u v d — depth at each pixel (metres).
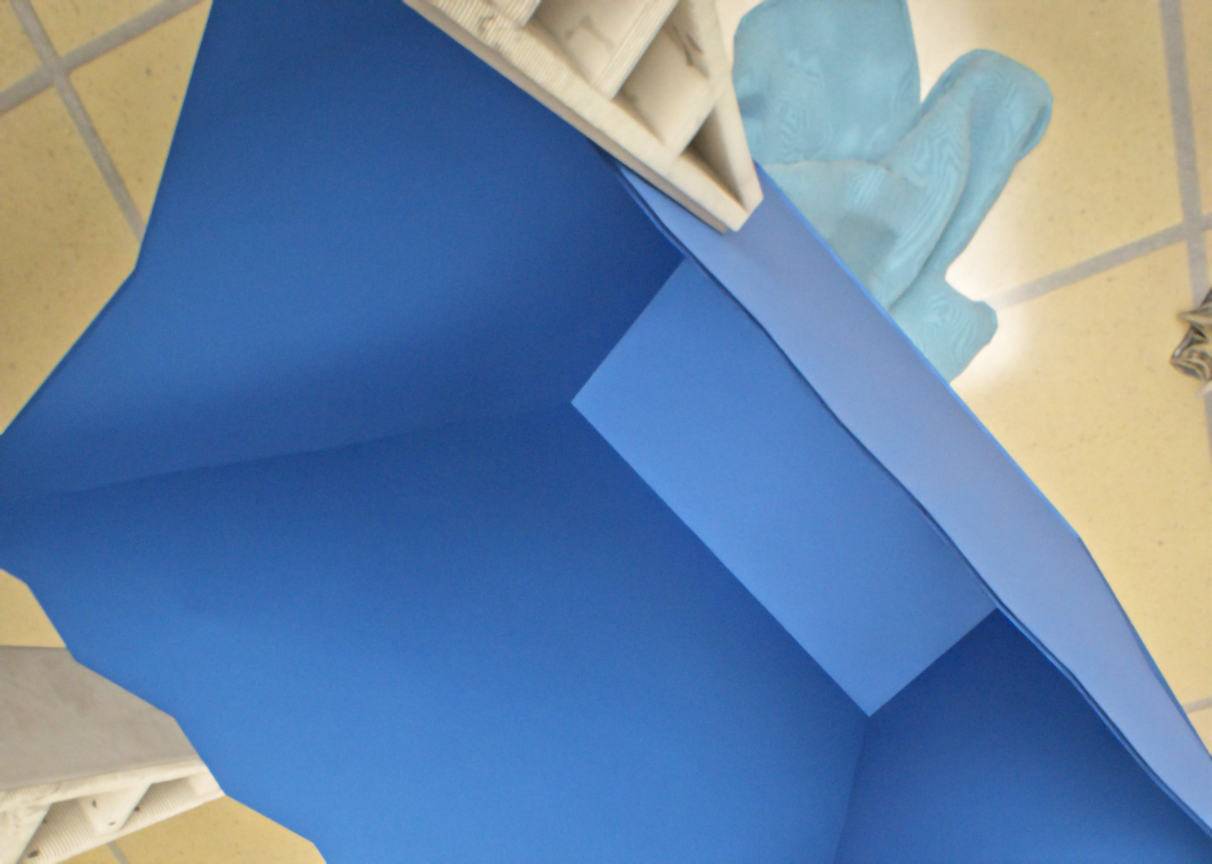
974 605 0.305
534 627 0.204
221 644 0.136
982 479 0.166
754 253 0.116
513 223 0.164
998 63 0.311
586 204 0.186
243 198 0.106
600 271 0.221
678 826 0.196
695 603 0.278
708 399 0.296
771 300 0.104
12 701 0.111
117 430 0.127
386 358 0.167
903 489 0.097
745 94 0.321
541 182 0.164
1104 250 0.347
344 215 0.123
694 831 0.199
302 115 0.106
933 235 0.322
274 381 0.145
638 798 0.191
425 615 0.176
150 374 0.120
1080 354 0.363
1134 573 0.400
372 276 0.138
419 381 0.189
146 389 0.122
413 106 0.122
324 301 0.133
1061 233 0.345
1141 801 0.141
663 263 0.268
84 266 0.376
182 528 0.144
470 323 0.179
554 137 0.158
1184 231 0.342
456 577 0.194
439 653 0.172
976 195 0.331
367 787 0.140
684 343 0.291
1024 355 0.365
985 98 0.313
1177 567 0.397
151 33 0.339
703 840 0.200
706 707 0.238
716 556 0.315
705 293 0.284
